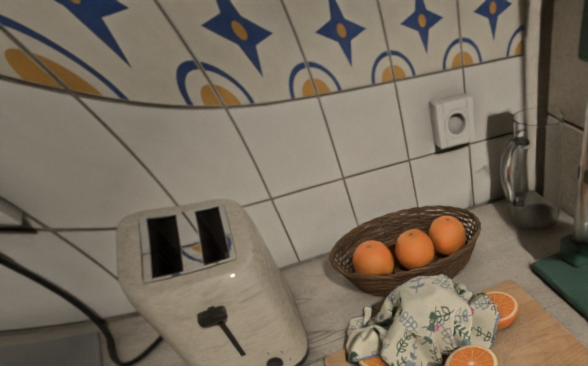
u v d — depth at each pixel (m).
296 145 0.726
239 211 0.632
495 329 0.631
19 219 0.648
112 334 0.741
